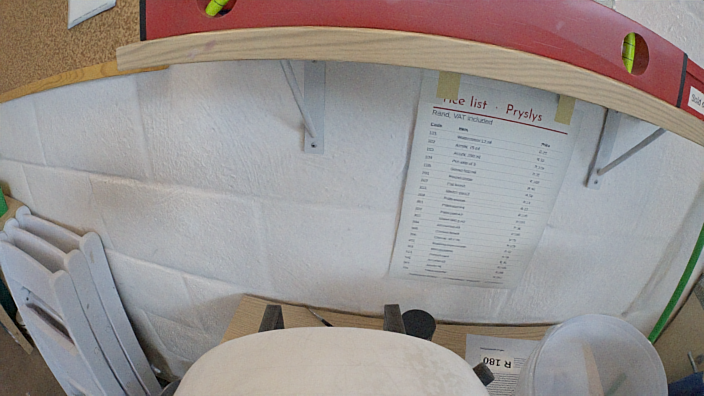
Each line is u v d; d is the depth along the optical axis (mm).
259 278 549
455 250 454
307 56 182
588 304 484
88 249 545
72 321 471
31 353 883
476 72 172
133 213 528
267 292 571
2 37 346
